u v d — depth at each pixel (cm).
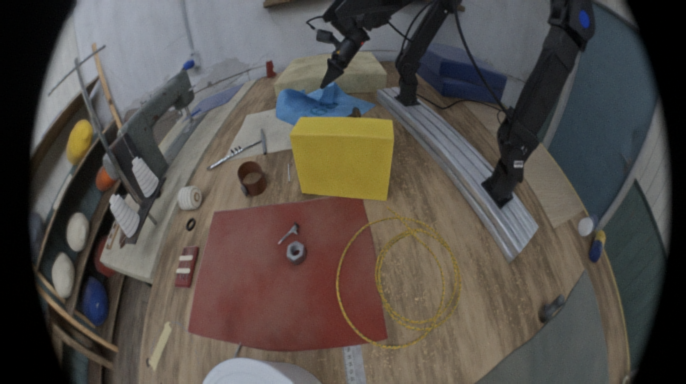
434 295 27.3
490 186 34.0
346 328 25.1
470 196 37.2
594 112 50.4
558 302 16.1
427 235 34.2
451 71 66.3
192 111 91.6
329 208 38.9
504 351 19.1
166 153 62.5
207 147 59.6
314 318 26.1
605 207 49.0
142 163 30.6
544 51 14.0
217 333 23.1
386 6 16.9
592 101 49.7
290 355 22.7
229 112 76.2
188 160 55.1
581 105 64.9
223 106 83.5
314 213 38.2
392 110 60.9
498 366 17.8
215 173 48.4
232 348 22.2
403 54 48.0
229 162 51.0
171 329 21.5
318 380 20.4
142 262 29.0
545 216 33.6
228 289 28.2
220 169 49.3
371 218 37.2
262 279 29.9
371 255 32.3
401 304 27.1
